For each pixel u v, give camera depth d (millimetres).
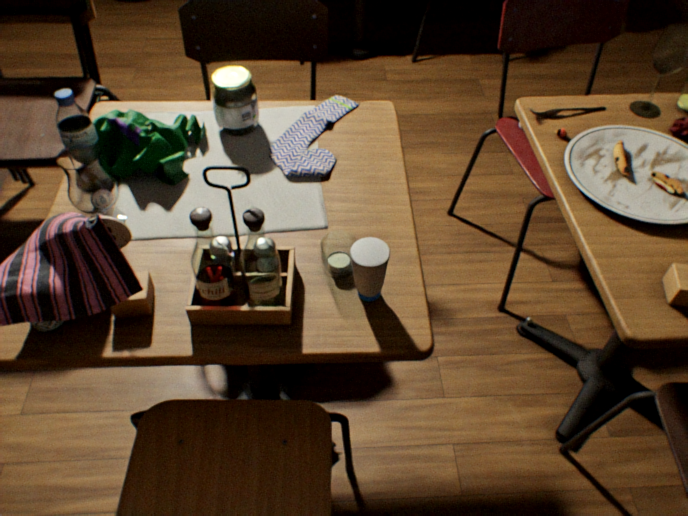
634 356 1808
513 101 2709
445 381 1737
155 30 3075
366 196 1157
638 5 3379
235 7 1586
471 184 2321
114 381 1715
